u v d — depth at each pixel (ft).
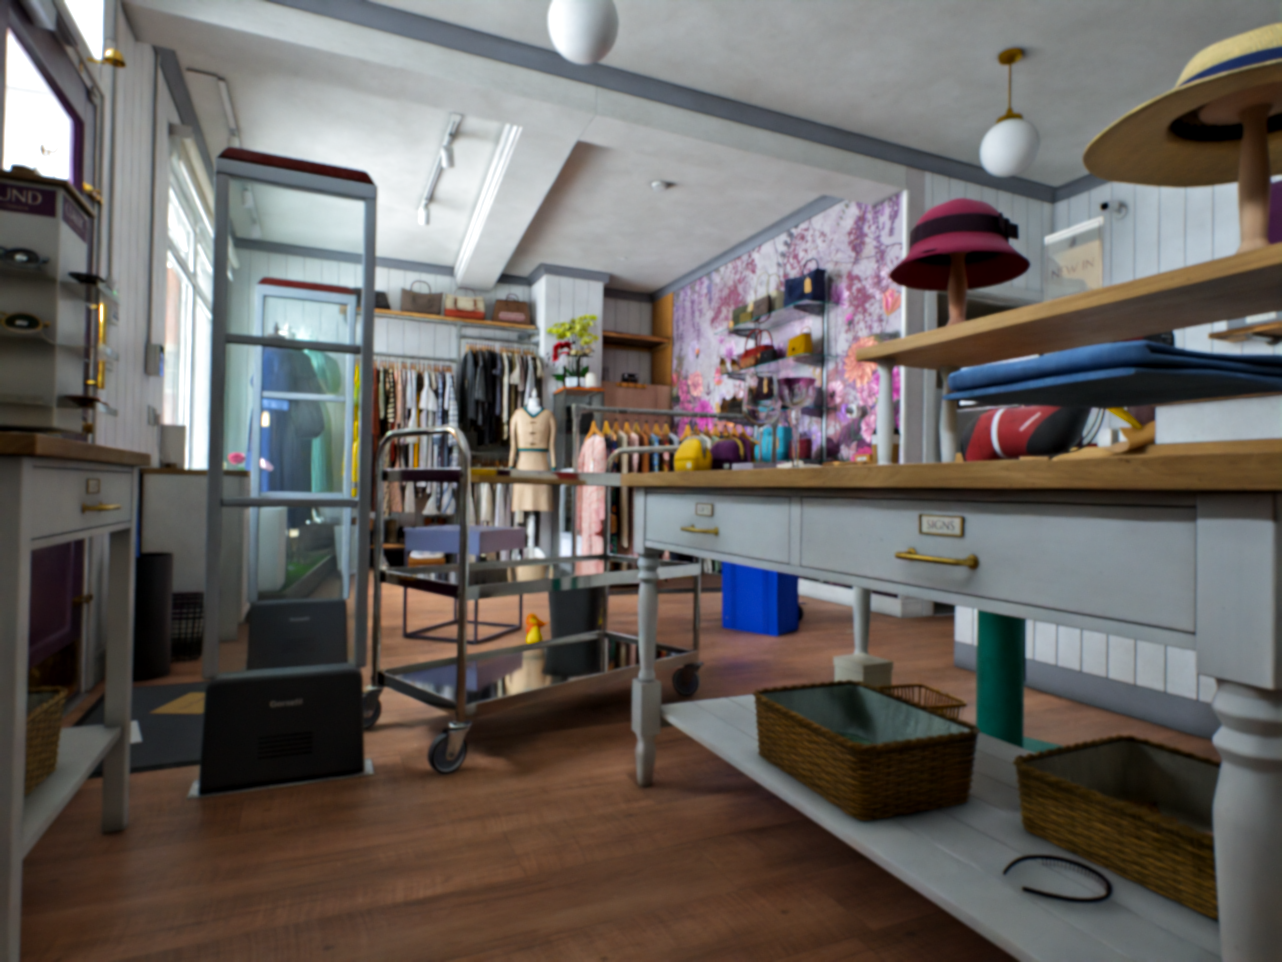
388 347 21.530
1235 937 2.063
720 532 4.734
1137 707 7.905
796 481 3.815
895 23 10.317
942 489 3.054
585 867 4.602
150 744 6.568
